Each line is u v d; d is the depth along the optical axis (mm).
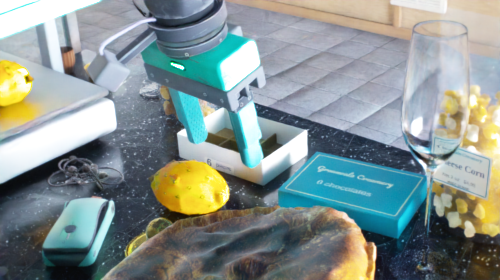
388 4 3888
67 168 998
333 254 580
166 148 1036
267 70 3584
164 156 1015
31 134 959
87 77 1293
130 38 4119
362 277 567
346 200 845
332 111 3131
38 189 951
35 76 1097
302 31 4074
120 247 826
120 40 4097
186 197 849
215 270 609
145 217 879
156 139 1063
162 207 897
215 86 628
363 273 570
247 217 682
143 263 632
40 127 974
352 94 3277
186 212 868
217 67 611
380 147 1006
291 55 3750
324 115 3099
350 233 612
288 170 963
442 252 787
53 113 979
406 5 3786
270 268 594
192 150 989
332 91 3318
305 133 982
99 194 933
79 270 792
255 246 633
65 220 829
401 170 899
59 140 990
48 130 975
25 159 957
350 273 558
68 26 1398
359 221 831
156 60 669
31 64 1143
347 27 4097
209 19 612
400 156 981
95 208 852
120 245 830
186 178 852
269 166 931
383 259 782
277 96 3300
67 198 928
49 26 1101
